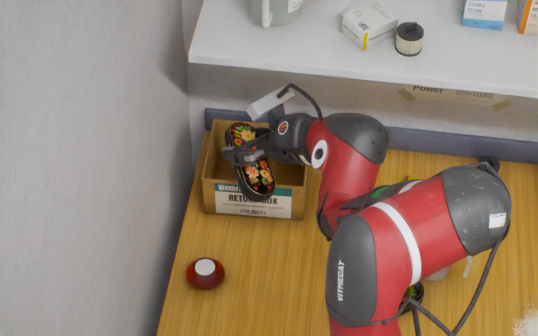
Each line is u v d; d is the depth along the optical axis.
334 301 1.137
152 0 1.655
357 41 1.691
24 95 1.065
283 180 2.051
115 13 1.420
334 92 2.061
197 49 1.668
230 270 1.897
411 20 1.758
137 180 1.692
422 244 1.116
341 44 1.702
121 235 1.611
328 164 1.564
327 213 1.516
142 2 1.583
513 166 2.131
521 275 1.938
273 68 1.669
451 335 1.172
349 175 1.541
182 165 2.126
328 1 1.777
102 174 1.447
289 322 1.829
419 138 2.105
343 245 1.109
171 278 1.874
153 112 1.766
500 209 1.161
